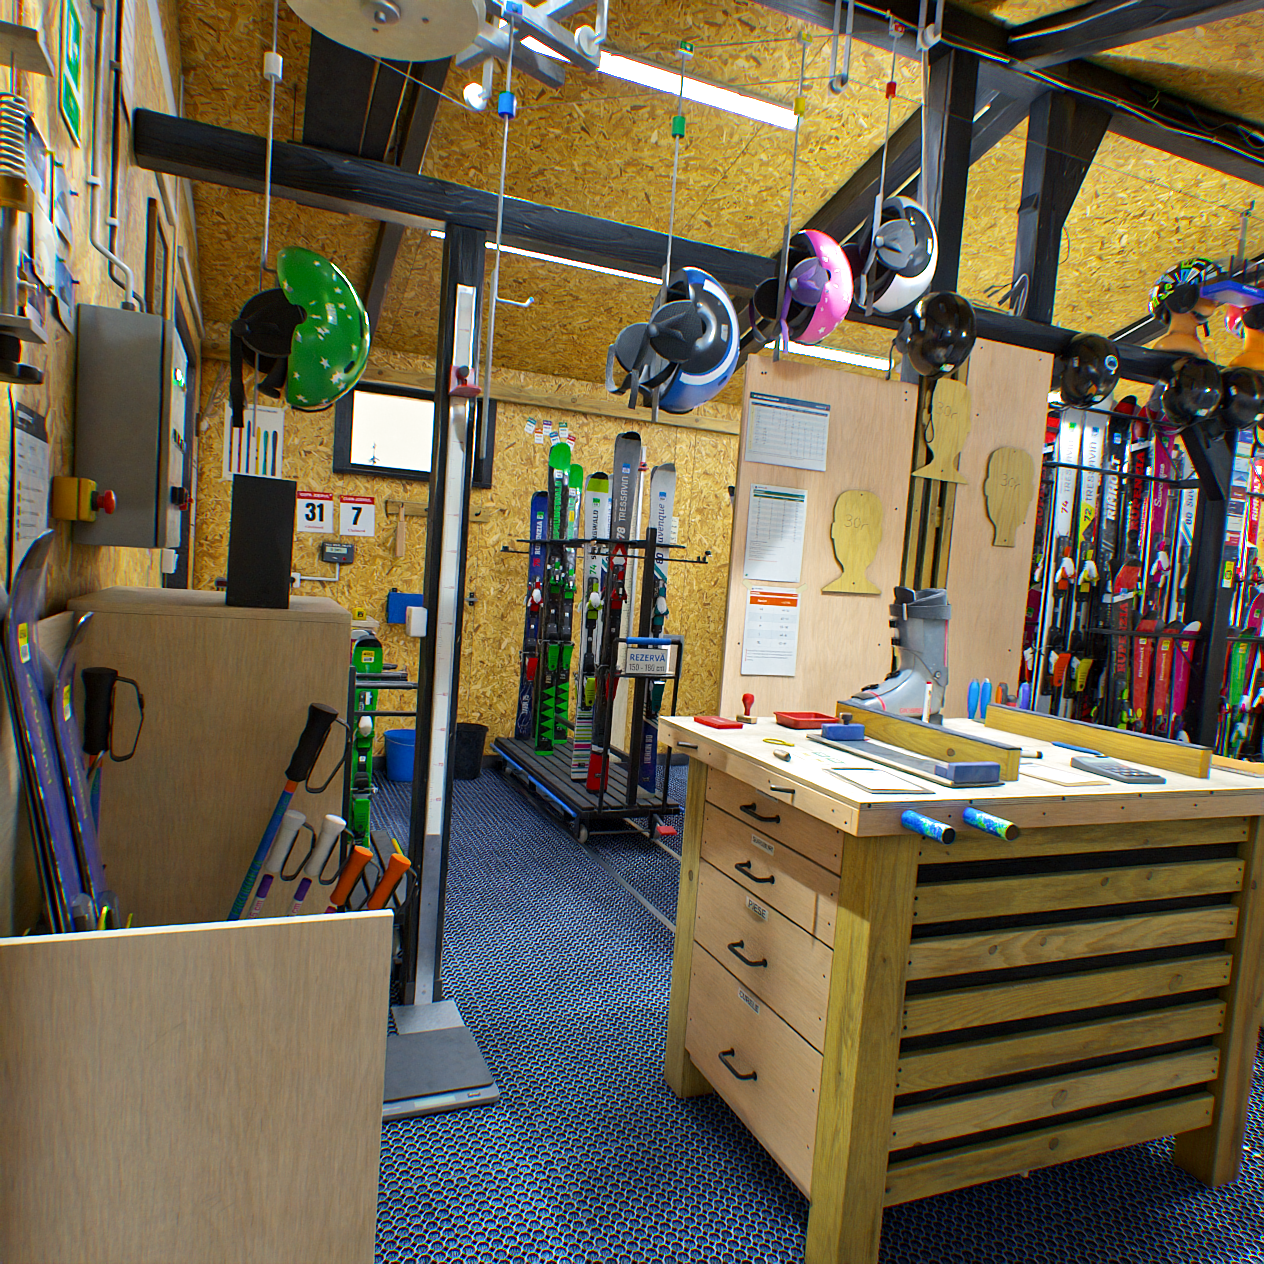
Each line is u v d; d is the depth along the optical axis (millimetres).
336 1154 1061
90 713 1372
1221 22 2706
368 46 1532
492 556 5478
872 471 2968
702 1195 1879
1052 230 3190
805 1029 1737
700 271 1692
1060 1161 1844
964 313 2746
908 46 2947
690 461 5921
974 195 3927
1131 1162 2103
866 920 1578
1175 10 2471
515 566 5539
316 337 1333
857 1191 1619
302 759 1495
